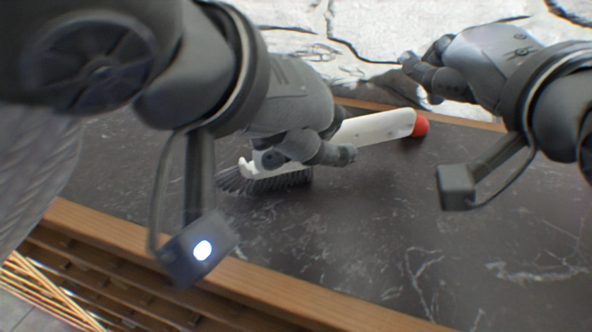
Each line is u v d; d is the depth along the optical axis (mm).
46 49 61
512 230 293
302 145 194
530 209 312
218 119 134
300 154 200
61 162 92
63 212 322
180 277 105
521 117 174
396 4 387
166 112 100
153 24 77
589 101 139
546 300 241
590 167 126
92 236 300
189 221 118
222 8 135
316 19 434
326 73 483
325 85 212
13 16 57
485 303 241
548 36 352
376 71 453
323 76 488
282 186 344
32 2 57
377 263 270
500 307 238
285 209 319
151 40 76
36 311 1224
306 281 260
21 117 72
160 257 96
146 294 511
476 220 303
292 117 177
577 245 278
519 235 288
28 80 64
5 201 90
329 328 235
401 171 358
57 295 734
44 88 67
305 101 185
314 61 477
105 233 300
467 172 172
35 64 62
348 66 463
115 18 66
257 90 135
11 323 1188
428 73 255
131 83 82
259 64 131
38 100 72
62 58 65
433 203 321
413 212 312
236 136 416
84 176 362
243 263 274
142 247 288
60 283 670
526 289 249
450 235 290
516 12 348
